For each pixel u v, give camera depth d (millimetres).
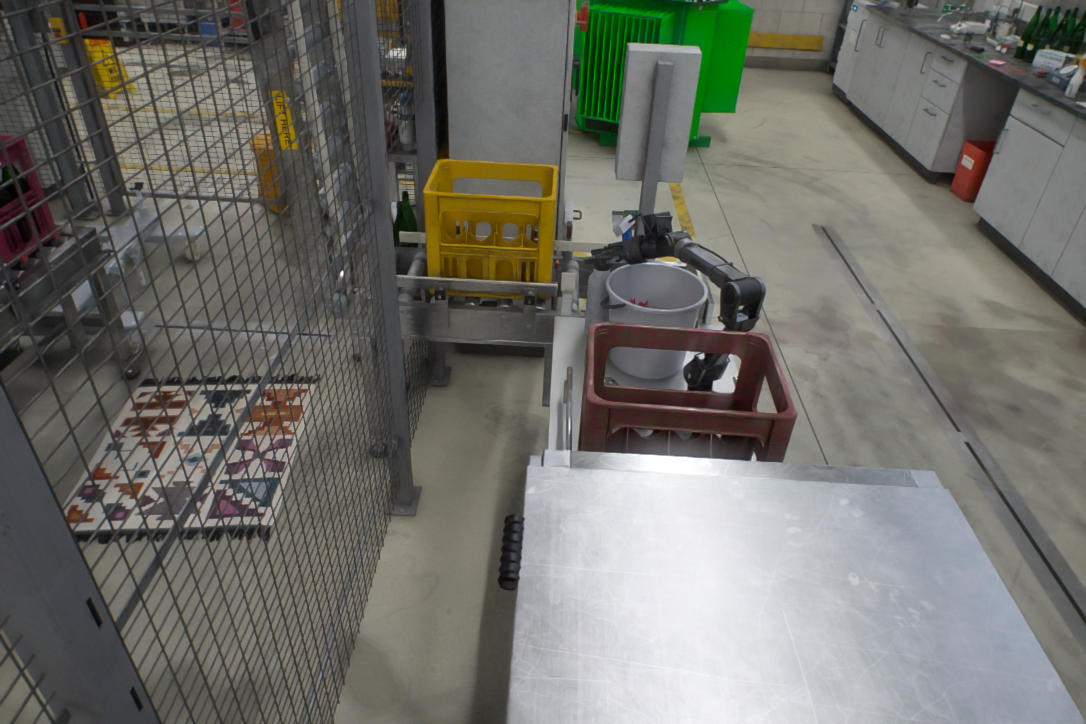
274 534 2378
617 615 845
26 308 2396
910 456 2835
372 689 1954
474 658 2042
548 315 2345
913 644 830
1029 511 2615
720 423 1400
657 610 853
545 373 2517
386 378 2139
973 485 2715
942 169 5295
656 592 874
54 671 723
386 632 2098
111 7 3714
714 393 1712
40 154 4322
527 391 3075
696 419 1398
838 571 912
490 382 3116
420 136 2522
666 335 1626
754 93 7335
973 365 3387
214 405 2902
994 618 864
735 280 1674
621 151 2546
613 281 2083
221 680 1956
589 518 968
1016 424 3032
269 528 2394
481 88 2627
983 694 783
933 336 3586
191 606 2141
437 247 2295
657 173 2534
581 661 794
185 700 991
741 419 1392
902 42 5838
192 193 4647
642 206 2604
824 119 6668
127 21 7703
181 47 7904
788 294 3879
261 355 3208
